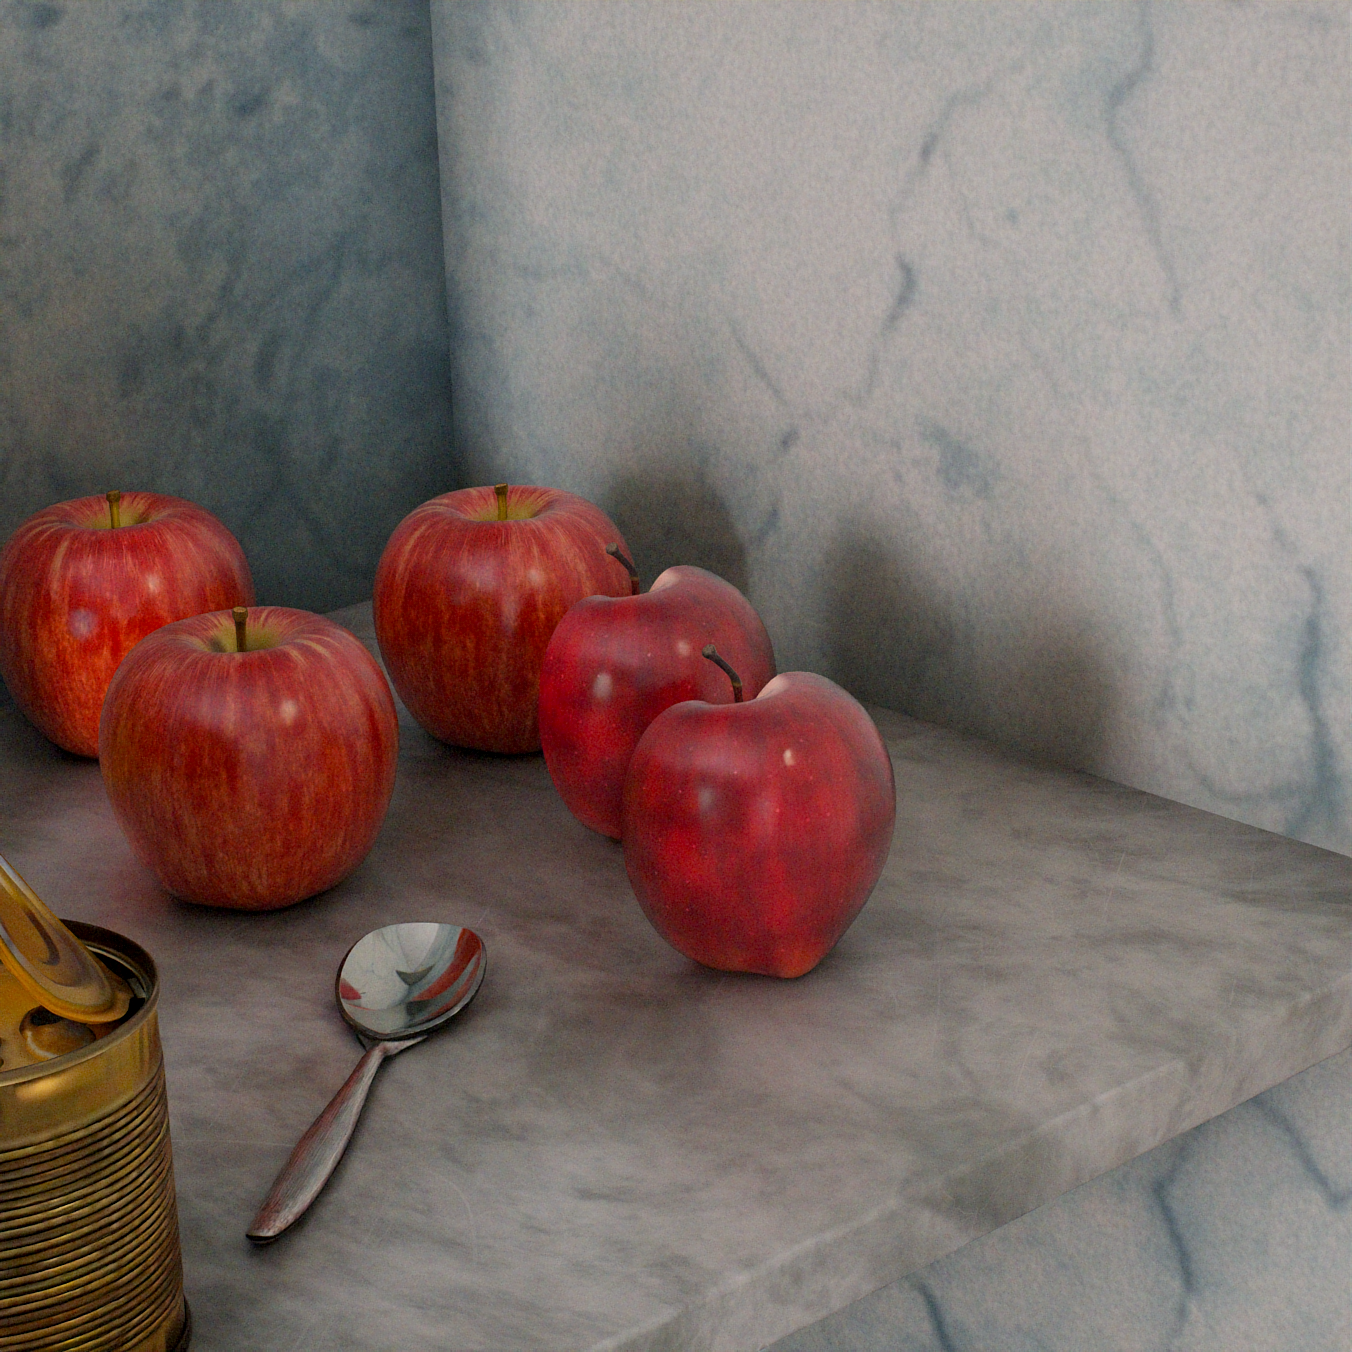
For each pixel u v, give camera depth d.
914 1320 1.090
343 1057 0.814
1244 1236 0.972
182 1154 0.769
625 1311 0.697
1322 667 0.899
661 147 1.043
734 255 1.030
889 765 0.843
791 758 0.818
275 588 1.120
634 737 0.902
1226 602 0.919
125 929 0.891
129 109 1.042
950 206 0.959
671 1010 0.832
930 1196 0.744
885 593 1.017
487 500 1.007
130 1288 0.663
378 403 1.132
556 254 1.093
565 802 0.926
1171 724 0.944
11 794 0.987
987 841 0.927
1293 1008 0.824
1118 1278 1.015
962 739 1.002
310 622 0.899
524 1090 0.794
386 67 1.103
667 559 1.089
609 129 1.059
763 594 1.058
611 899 0.899
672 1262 0.715
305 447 1.116
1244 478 0.903
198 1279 0.715
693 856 0.821
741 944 0.833
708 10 1.012
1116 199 0.913
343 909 0.899
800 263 1.010
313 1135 0.767
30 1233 0.644
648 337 1.069
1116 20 0.898
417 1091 0.795
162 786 0.871
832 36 0.977
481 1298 0.704
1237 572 0.913
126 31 1.036
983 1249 1.057
